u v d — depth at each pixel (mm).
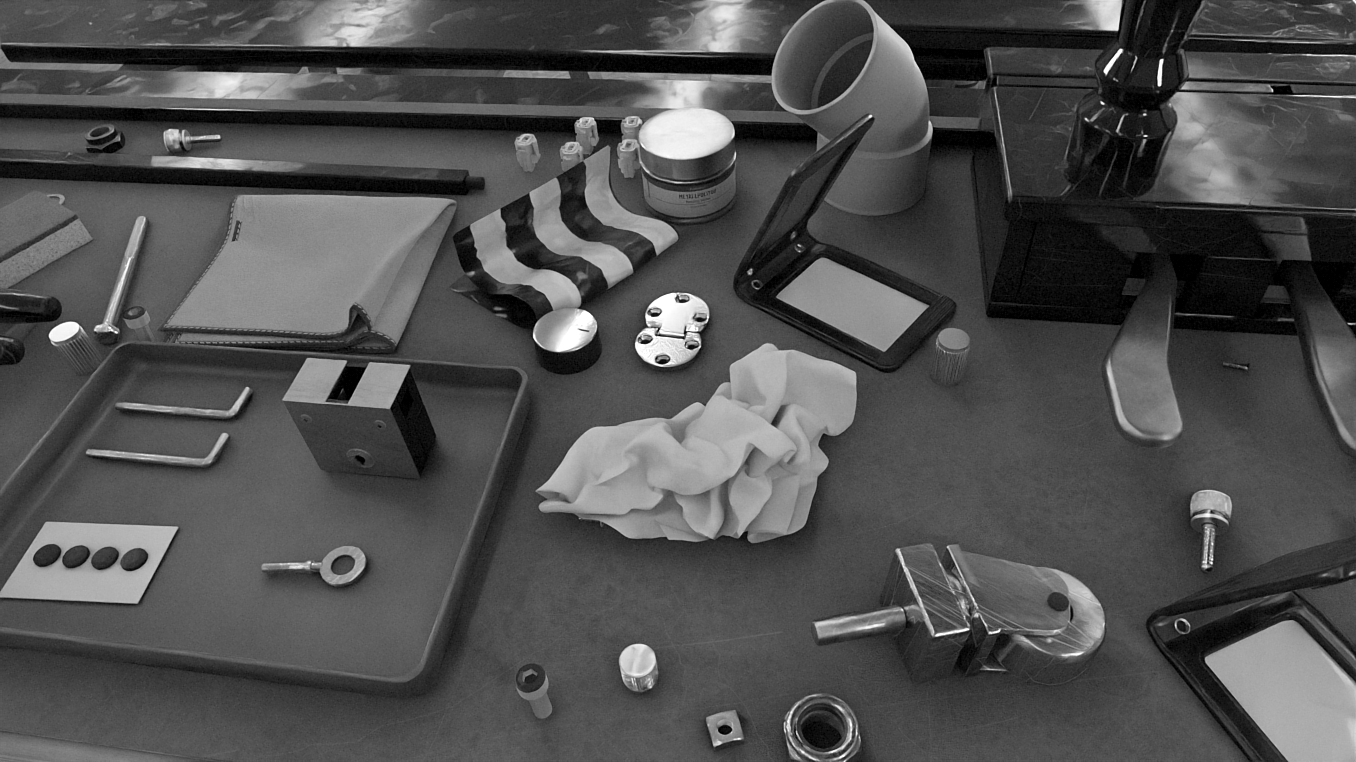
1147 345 477
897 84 561
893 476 481
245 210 642
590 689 410
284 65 889
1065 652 374
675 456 438
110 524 480
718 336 559
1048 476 475
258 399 539
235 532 474
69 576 459
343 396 475
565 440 509
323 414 461
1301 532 444
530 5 906
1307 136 512
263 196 650
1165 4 439
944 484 475
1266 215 472
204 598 448
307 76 768
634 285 595
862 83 544
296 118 739
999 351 538
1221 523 436
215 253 631
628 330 567
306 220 636
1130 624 417
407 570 453
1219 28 751
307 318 579
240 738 402
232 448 514
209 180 697
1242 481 467
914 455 489
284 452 510
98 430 529
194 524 479
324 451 485
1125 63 469
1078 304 538
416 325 580
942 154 678
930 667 390
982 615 379
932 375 523
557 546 462
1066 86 562
